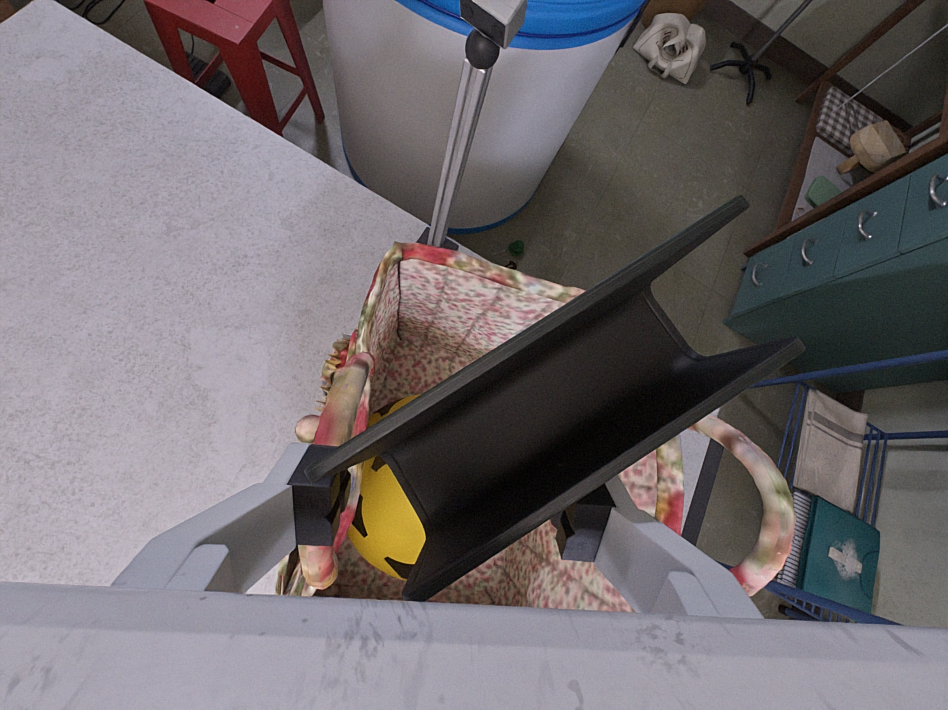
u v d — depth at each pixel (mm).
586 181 1682
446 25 766
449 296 400
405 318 509
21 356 485
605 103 1813
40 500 456
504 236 1534
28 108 556
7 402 471
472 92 337
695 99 1946
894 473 1364
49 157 546
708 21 2112
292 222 597
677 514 313
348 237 610
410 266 354
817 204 1718
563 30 775
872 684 52
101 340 507
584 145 1727
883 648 57
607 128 1779
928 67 1901
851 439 1329
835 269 1235
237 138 610
